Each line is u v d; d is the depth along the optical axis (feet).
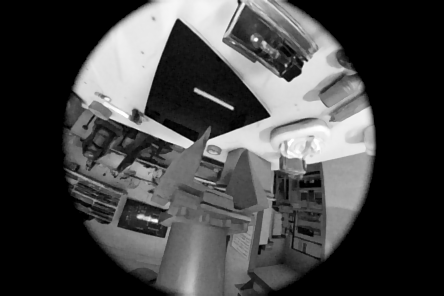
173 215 0.238
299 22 0.267
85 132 6.175
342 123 0.557
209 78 0.531
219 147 1.338
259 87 0.537
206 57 0.438
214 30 0.357
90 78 0.695
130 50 0.471
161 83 0.619
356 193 2.475
